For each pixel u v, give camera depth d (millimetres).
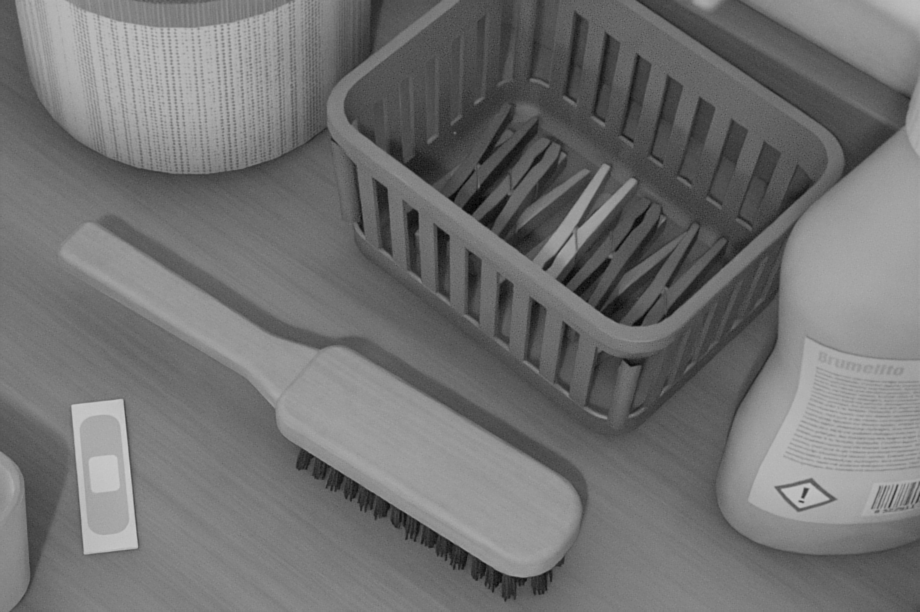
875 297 666
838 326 681
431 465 785
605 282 844
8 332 864
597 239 876
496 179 894
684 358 811
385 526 816
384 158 798
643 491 823
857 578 803
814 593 800
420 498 778
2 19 951
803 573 804
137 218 893
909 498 770
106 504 820
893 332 676
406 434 792
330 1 844
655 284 843
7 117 922
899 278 658
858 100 830
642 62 899
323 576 805
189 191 900
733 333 845
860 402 719
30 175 905
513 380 850
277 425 808
